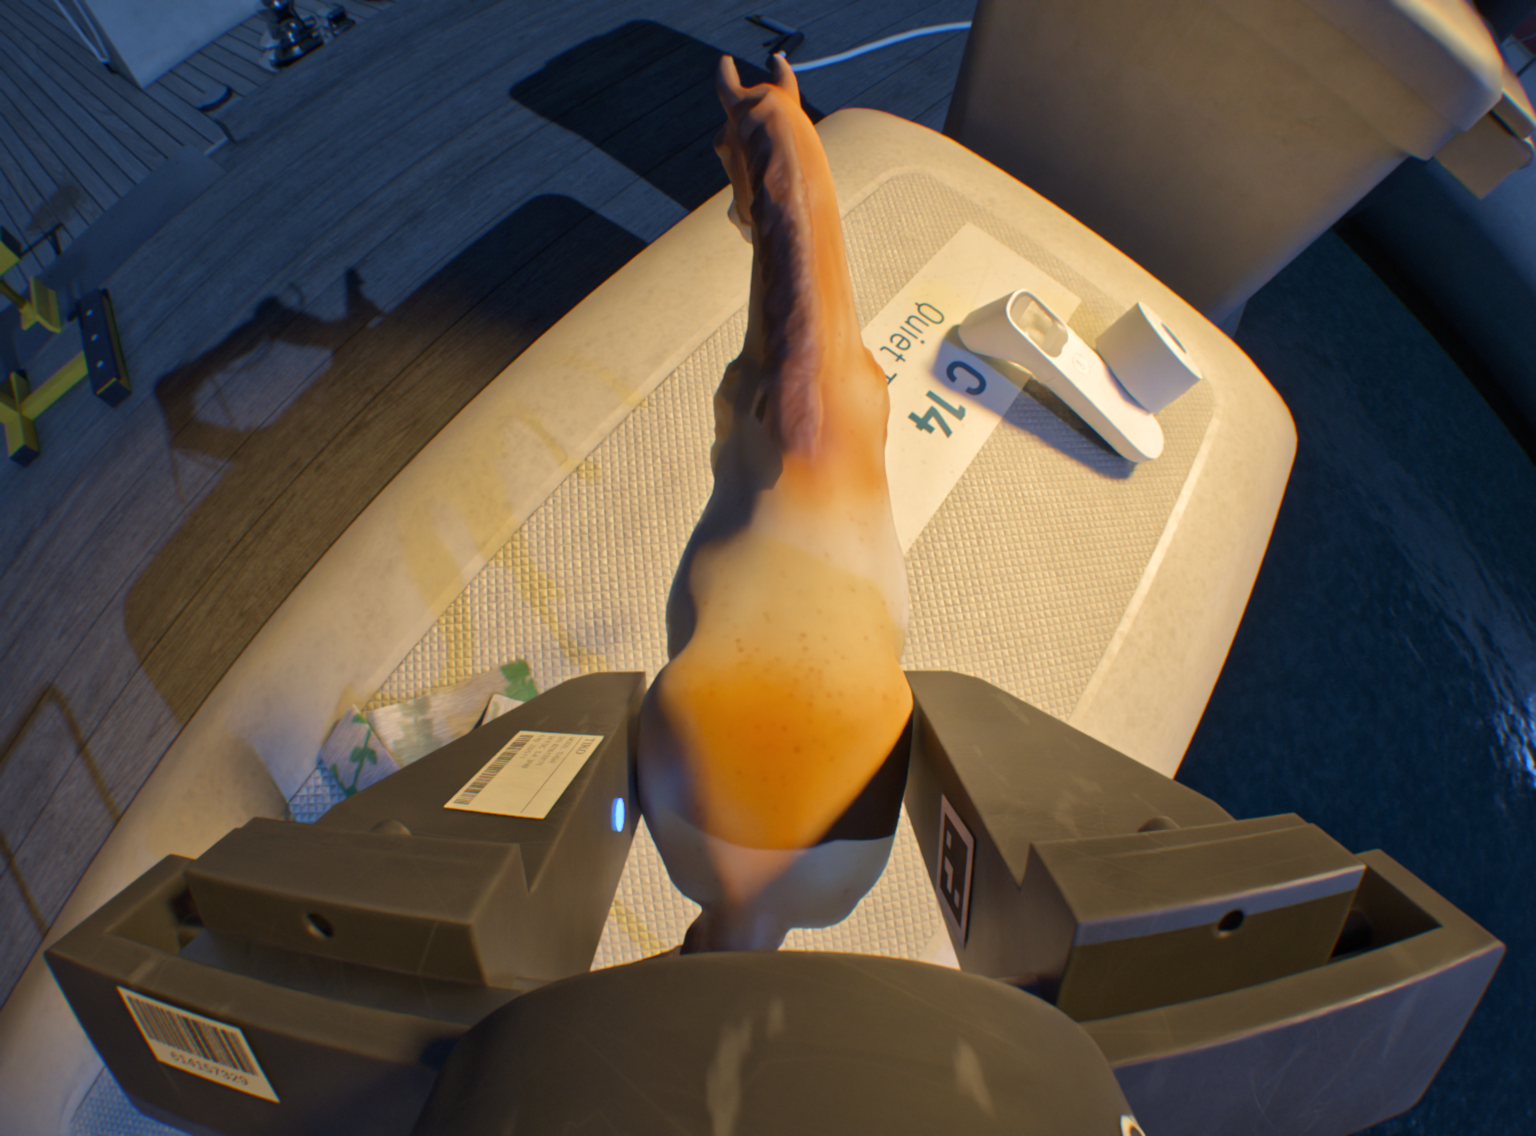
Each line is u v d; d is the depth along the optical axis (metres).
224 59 1.244
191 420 0.948
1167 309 0.447
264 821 0.061
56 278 0.988
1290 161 0.445
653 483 0.348
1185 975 0.051
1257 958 0.051
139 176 1.096
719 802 0.106
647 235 1.158
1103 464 0.389
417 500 0.346
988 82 0.585
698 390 0.368
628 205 1.177
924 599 0.348
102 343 0.907
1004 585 0.356
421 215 1.123
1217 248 0.570
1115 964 0.051
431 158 1.172
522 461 0.348
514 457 0.349
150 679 0.816
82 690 0.788
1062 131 0.581
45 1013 0.219
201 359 0.981
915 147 0.463
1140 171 0.561
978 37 0.548
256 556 0.899
